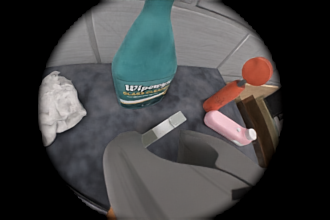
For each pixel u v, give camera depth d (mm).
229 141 262
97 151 186
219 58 347
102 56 260
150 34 102
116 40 230
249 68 161
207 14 207
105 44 233
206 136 92
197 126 258
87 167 170
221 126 237
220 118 243
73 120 170
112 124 213
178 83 303
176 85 298
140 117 234
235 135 236
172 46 129
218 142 76
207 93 314
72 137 184
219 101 234
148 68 138
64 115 183
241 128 246
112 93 242
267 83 612
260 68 146
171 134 234
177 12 198
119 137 88
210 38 268
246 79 172
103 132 203
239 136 236
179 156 124
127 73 136
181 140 119
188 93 296
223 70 413
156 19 93
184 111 268
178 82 304
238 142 251
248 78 168
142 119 233
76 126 194
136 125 224
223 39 275
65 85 202
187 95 292
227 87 209
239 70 430
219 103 238
